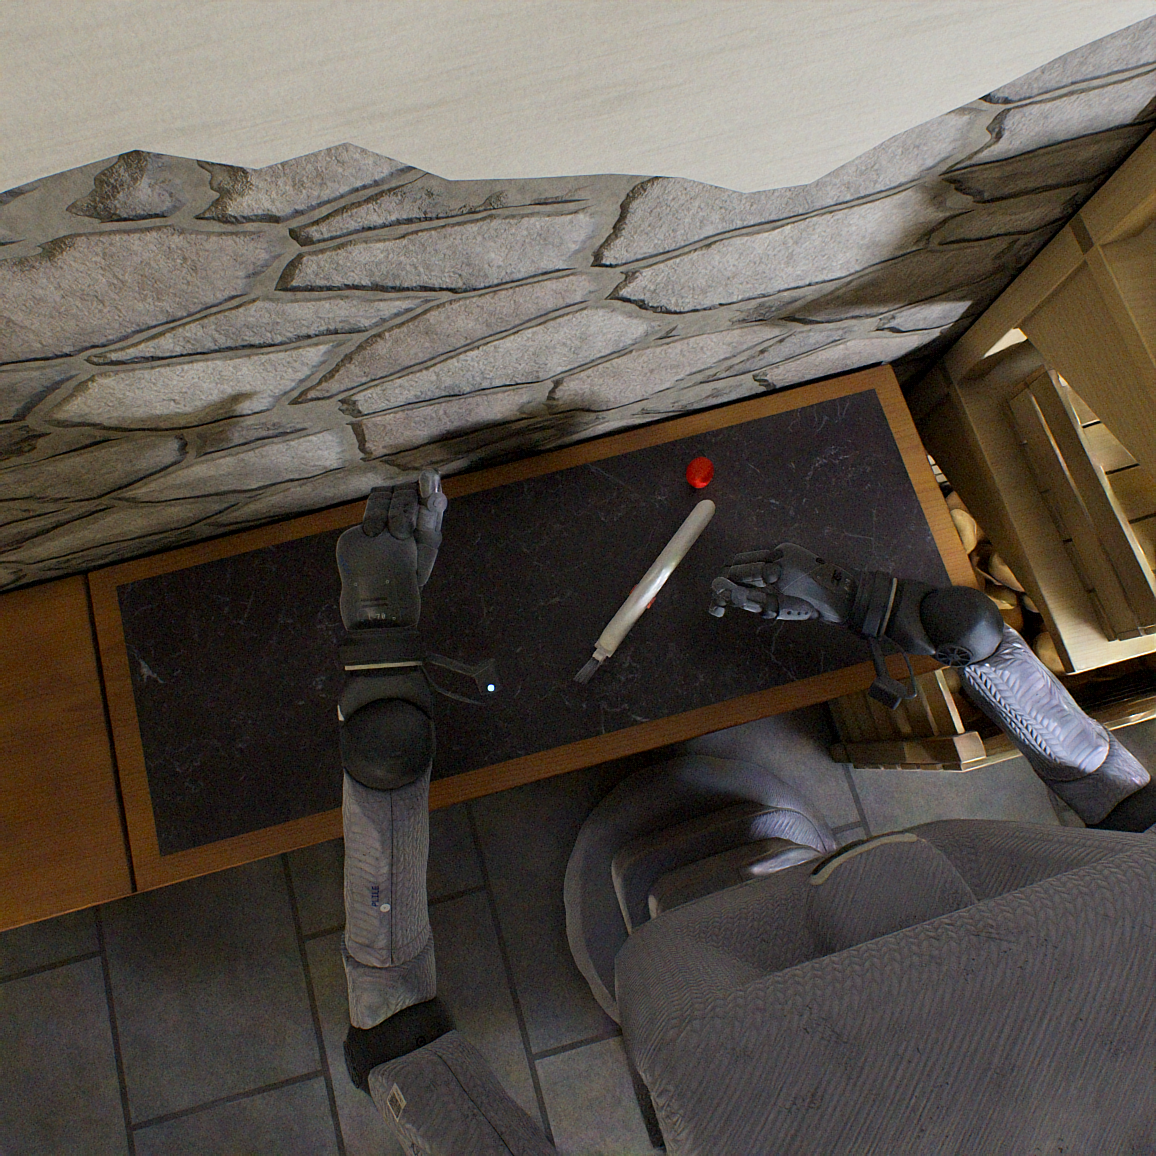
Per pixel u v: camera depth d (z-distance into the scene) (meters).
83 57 0.376
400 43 0.412
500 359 0.752
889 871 0.592
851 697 1.694
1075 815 1.839
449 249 0.581
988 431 1.004
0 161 0.416
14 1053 1.758
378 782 0.647
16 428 0.650
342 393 0.734
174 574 0.955
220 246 0.517
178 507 0.872
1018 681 0.751
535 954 1.789
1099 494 0.890
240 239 0.516
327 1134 1.718
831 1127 0.458
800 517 0.961
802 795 1.728
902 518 0.960
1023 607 1.600
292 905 1.817
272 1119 1.725
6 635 0.942
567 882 1.708
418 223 0.546
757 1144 0.460
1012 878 0.658
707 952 0.677
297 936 1.802
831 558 0.950
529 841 1.840
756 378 0.956
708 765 1.720
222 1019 1.768
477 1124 0.611
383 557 0.651
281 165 0.468
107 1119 1.728
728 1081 0.475
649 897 1.371
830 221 0.678
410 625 0.676
